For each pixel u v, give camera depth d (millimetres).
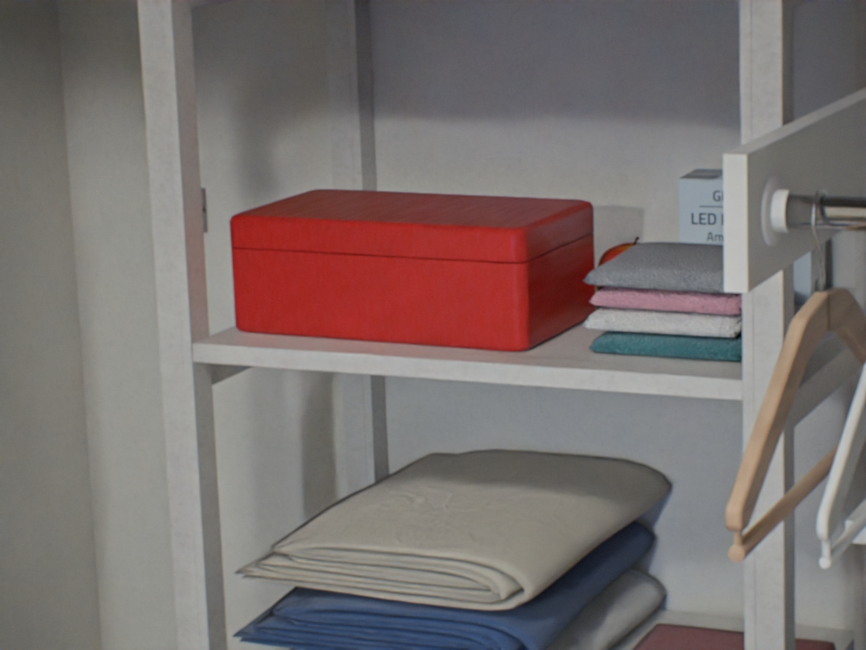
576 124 2368
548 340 2097
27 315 2571
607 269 2029
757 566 1954
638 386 1966
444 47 2410
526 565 2097
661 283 1998
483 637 2109
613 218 2373
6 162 2519
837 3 2234
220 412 2614
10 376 2548
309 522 2252
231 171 2544
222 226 2563
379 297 2098
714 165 2318
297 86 2489
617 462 2395
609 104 2349
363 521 2214
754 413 1927
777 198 1703
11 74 2518
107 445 2686
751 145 1697
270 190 2529
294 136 2503
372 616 2151
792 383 1636
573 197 2386
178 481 2174
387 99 2449
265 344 2122
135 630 2724
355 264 2102
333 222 2105
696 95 2310
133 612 2720
